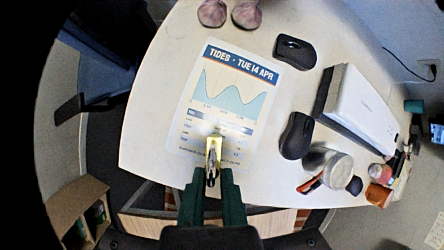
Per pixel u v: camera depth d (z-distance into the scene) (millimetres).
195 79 201
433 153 538
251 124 241
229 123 229
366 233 910
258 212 367
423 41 166
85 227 318
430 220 361
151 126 195
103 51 148
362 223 1009
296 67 243
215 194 247
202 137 220
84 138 575
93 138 631
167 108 199
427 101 390
